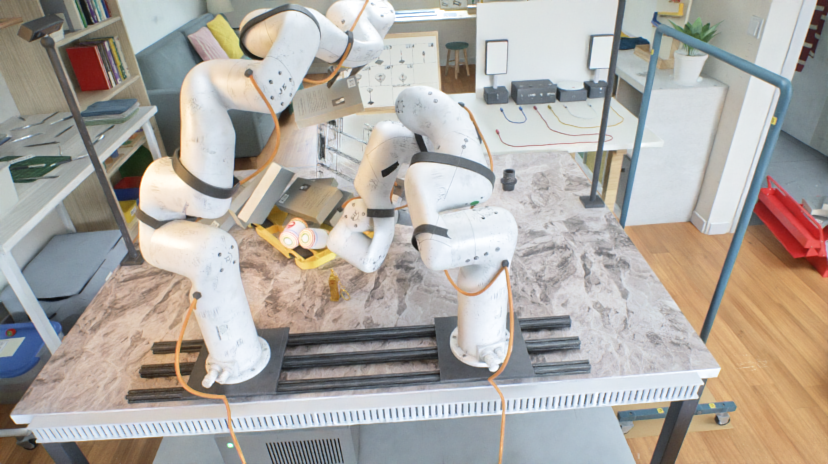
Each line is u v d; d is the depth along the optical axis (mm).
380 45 1109
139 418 966
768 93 2335
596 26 2292
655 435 1739
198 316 929
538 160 1828
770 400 1835
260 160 3796
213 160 836
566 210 1532
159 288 1297
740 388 1887
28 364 1859
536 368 1000
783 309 2229
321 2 5314
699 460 1655
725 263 1374
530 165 1797
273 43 836
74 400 1003
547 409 994
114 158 2862
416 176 889
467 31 5559
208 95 847
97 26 2688
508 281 871
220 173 849
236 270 917
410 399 980
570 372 1004
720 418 1721
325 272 1325
